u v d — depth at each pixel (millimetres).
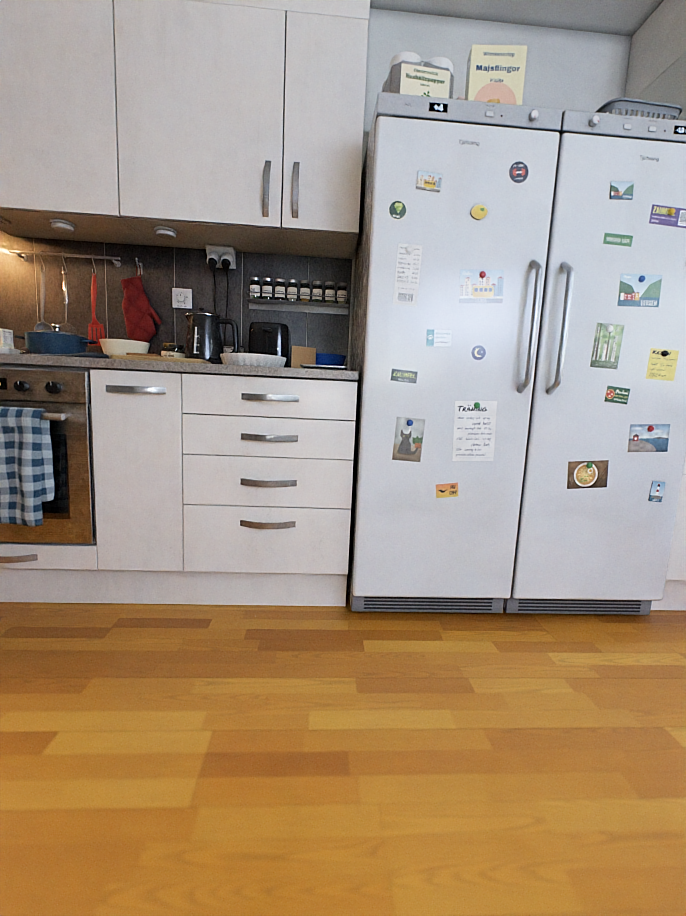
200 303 2011
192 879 735
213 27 1560
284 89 1623
